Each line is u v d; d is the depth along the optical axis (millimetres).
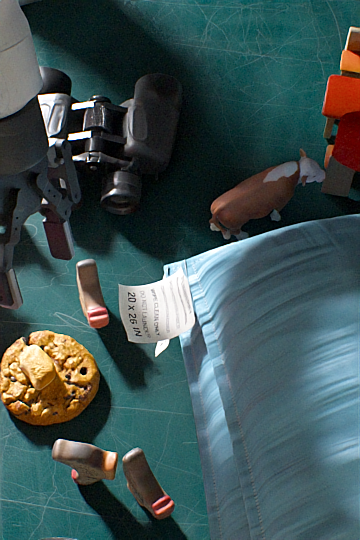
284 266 929
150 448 1188
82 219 1319
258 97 1414
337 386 852
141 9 1476
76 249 1299
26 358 1190
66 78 1361
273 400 888
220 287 979
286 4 1487
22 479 1167
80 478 1149
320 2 1492
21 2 1460
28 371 1187
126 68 1428
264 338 915
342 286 889
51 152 1026
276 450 882
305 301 898
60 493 1162
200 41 1453
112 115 1327
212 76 1426
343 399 850
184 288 1032
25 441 1187
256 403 906
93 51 1440
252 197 1259
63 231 1046
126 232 1312
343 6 1488
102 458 1124
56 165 1034
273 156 1370
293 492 852
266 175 1270
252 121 1396
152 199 1335
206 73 1428
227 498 949
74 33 1453
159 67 1431
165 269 1112
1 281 987
